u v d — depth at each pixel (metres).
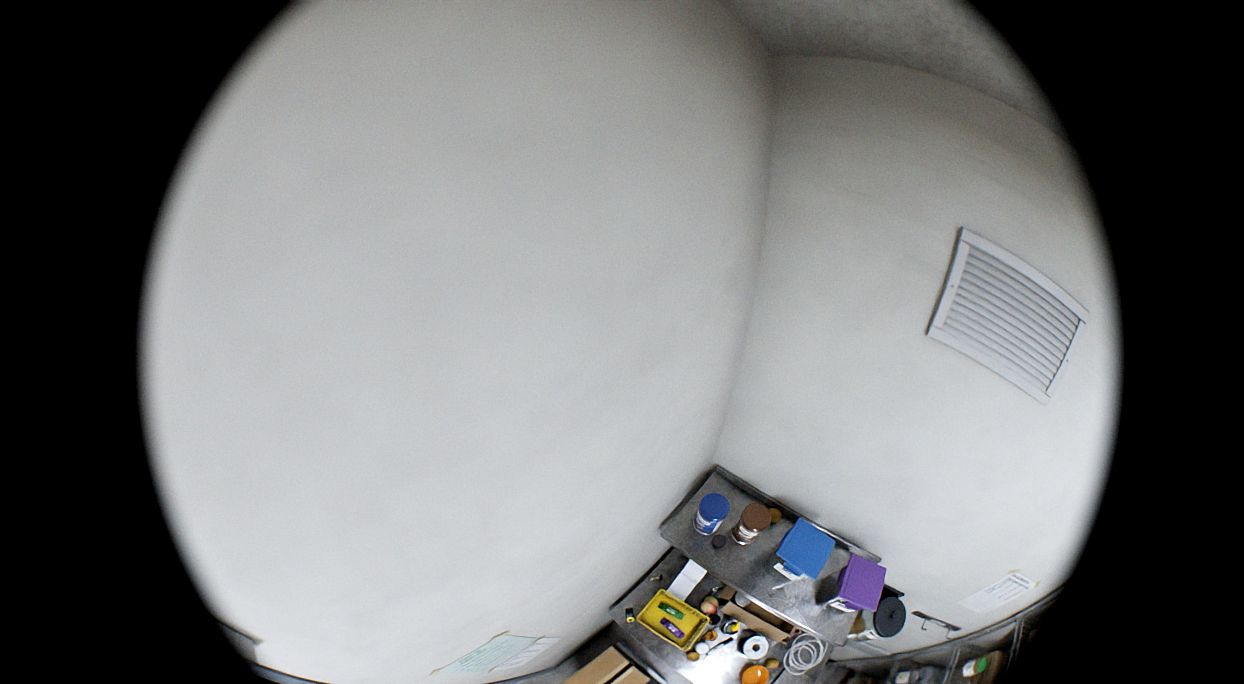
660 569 1.084
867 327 0.408
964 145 0.136
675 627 0.828
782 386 0.603
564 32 0.109
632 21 0.129
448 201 0.128
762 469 0.754
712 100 0.238
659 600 0.953
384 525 0.154
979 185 0.148
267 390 0.072
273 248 0.059
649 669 0.999
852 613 0.412
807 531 0.549
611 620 1.312
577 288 0.227
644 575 1.133
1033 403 0.144
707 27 0.174
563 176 0.173
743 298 0.518
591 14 0.108
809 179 0.372
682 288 0.343
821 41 0.179
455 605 0.248
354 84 0.051
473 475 0.215
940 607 0.302
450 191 0.126
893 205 0.286
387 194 0.100
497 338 0.191
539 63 0.115
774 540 0.671
